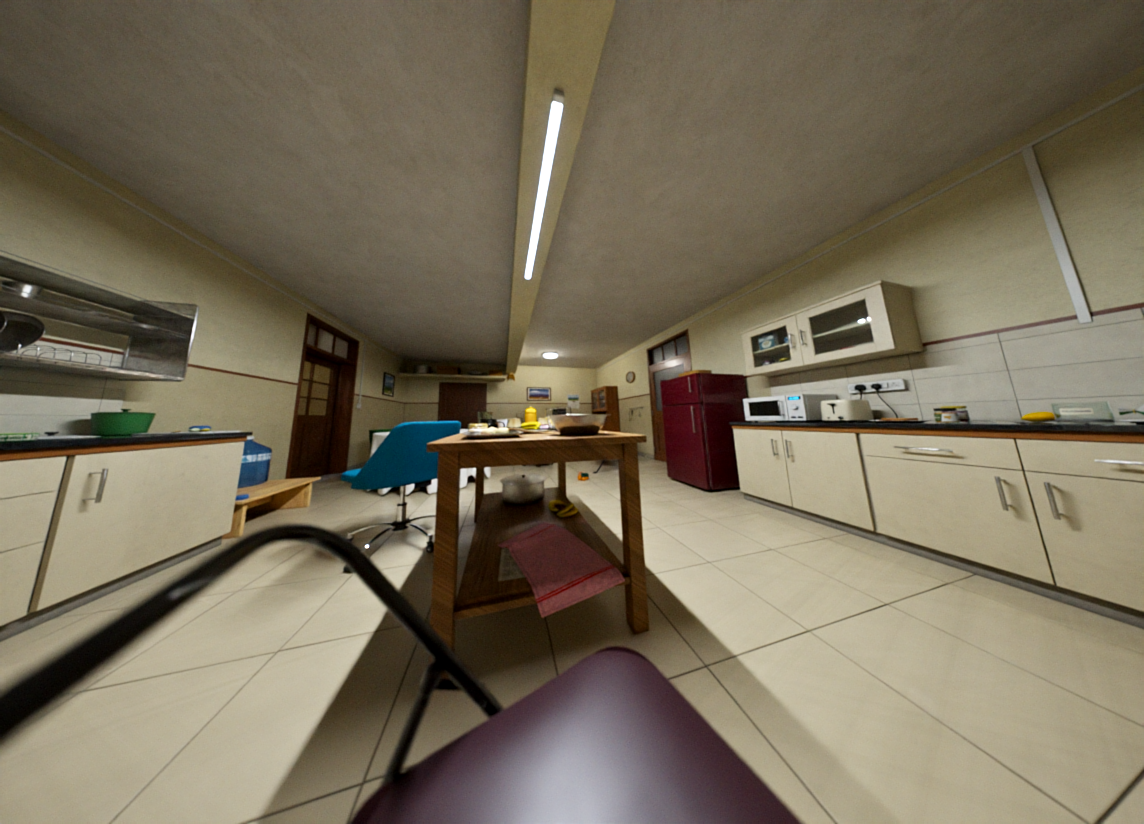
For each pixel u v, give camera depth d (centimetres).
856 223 179.3
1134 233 100.4
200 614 91.3
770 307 237.5
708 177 143.1
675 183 146.5
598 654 40.6
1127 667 67.1
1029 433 94.2
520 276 202.2
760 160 134.1
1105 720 55.7
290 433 255.4
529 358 557.4
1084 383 108.4
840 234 188.5
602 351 509.1
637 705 32.5
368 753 52.2
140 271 149.0
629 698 33.4
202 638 81.0
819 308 177.0
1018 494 96.2
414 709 30.2
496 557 93.1
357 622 86.4
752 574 109.2
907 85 104.4
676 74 100.0
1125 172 102.0
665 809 23.6
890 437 128.1
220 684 66.5
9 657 75.3
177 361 148.0
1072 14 86.4
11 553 80.5
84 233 129.0
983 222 132.2
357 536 151.8
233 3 81.4
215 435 135.0
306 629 83.8
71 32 86.9
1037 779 46.9
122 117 111.0
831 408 161.9
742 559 120.8
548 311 316.9
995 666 68.0
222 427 193.4
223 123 113.8
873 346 151.0
